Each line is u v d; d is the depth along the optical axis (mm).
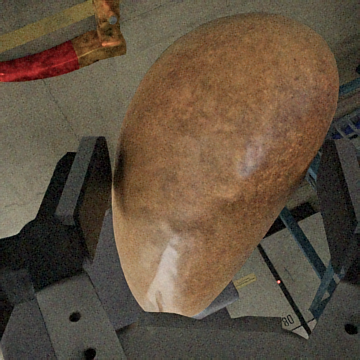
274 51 126
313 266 1575
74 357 86
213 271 145
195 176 128
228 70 126
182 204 132
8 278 115
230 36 130
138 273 153
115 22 1132
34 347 1295
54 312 93
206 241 136
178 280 146
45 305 94
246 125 124
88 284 98
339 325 89
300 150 130
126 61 1395
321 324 89
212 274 146
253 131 124
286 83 124
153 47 1395
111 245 1419
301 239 1624
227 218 132
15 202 1719
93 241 137
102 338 89
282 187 134
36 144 1519
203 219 133
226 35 131
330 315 90
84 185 129
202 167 127
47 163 1618
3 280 115
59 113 1451
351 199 121
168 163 131
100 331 90
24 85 1307
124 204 147
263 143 125
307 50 128
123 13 1254
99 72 1385
